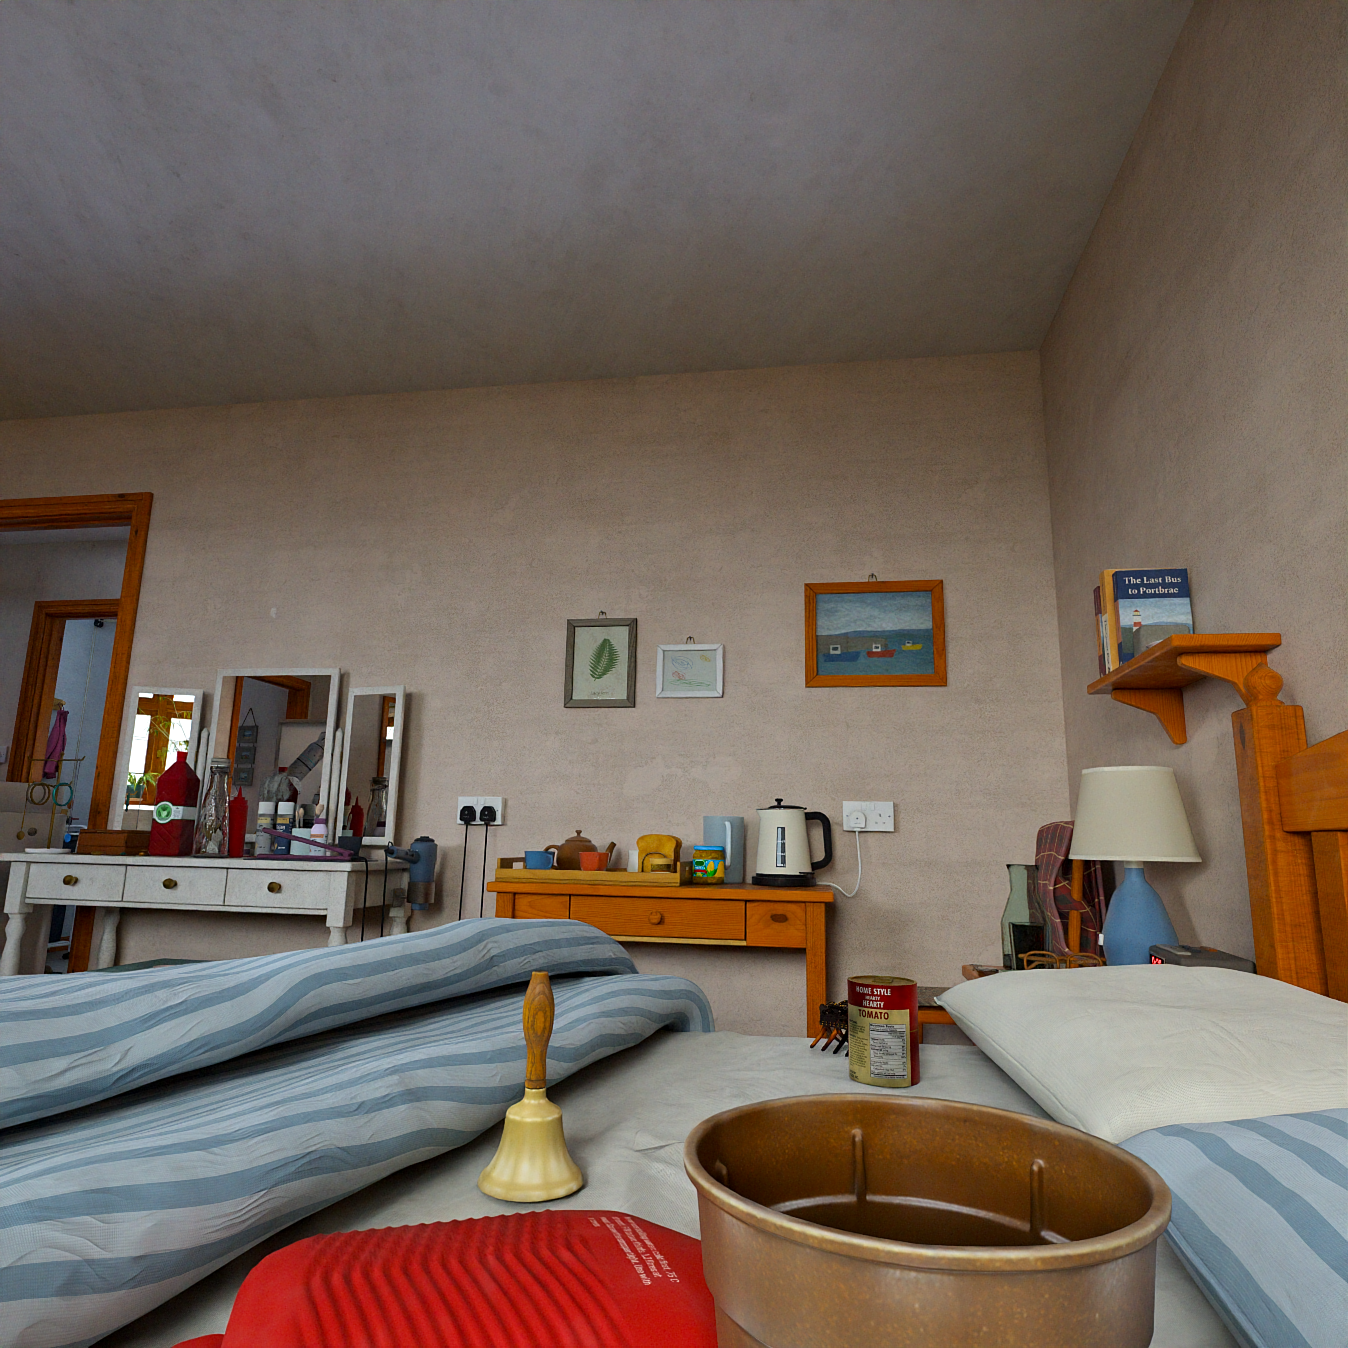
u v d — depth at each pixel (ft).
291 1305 1.275
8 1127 1.918
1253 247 4.729
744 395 9.670
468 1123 2.357
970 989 3.683
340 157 6.807
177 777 8.531
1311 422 4.203
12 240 7.828
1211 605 5.296
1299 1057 2.265
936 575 8.946
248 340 9.358
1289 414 4.397
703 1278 1.420
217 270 8.203
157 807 8.492
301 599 10.076
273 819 9.159
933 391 9.326
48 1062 1.849
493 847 9.150
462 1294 1.317
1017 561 8.840
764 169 6.845
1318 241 4.119
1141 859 5.165
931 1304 0.781
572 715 9.286
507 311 8.759
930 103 6.200
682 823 8.881
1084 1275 0.795
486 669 9.543
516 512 9.846
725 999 8.489
